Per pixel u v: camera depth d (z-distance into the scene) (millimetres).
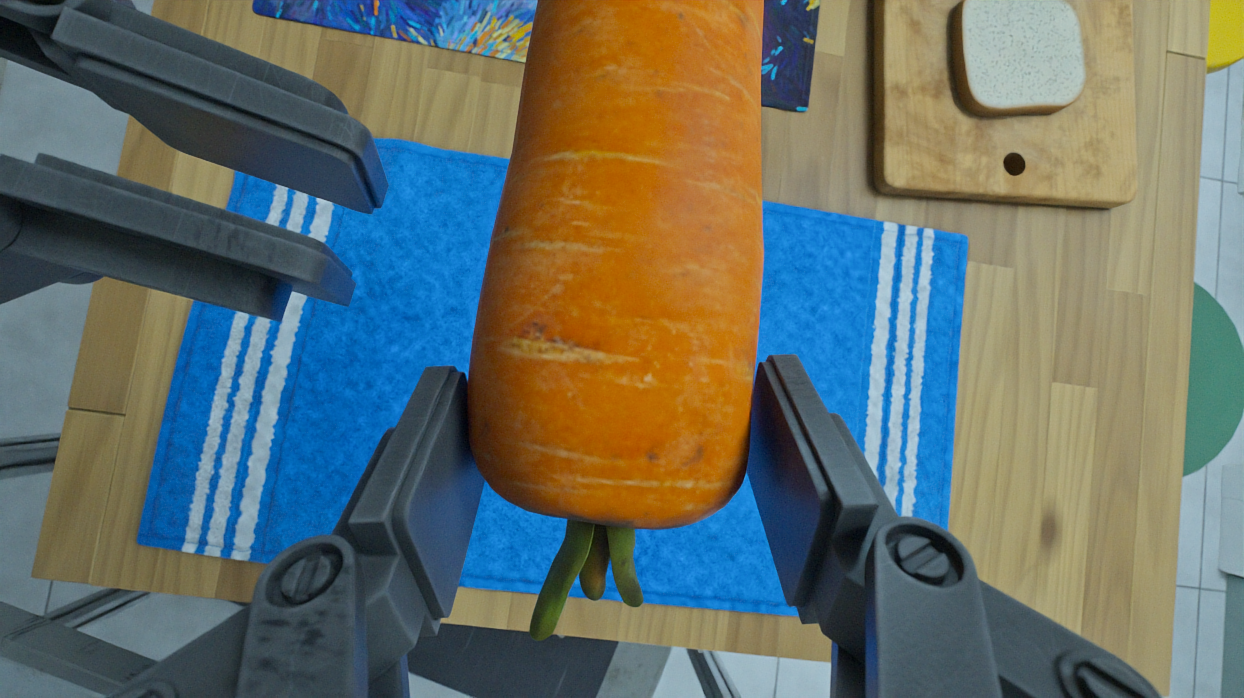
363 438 403
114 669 410
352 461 401
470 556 403
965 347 451
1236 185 1515
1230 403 754
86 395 393
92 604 896
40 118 1265
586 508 83
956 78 443
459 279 416
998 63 435
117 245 78
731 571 419
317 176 93
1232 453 1461
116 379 395
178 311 401
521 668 1035
